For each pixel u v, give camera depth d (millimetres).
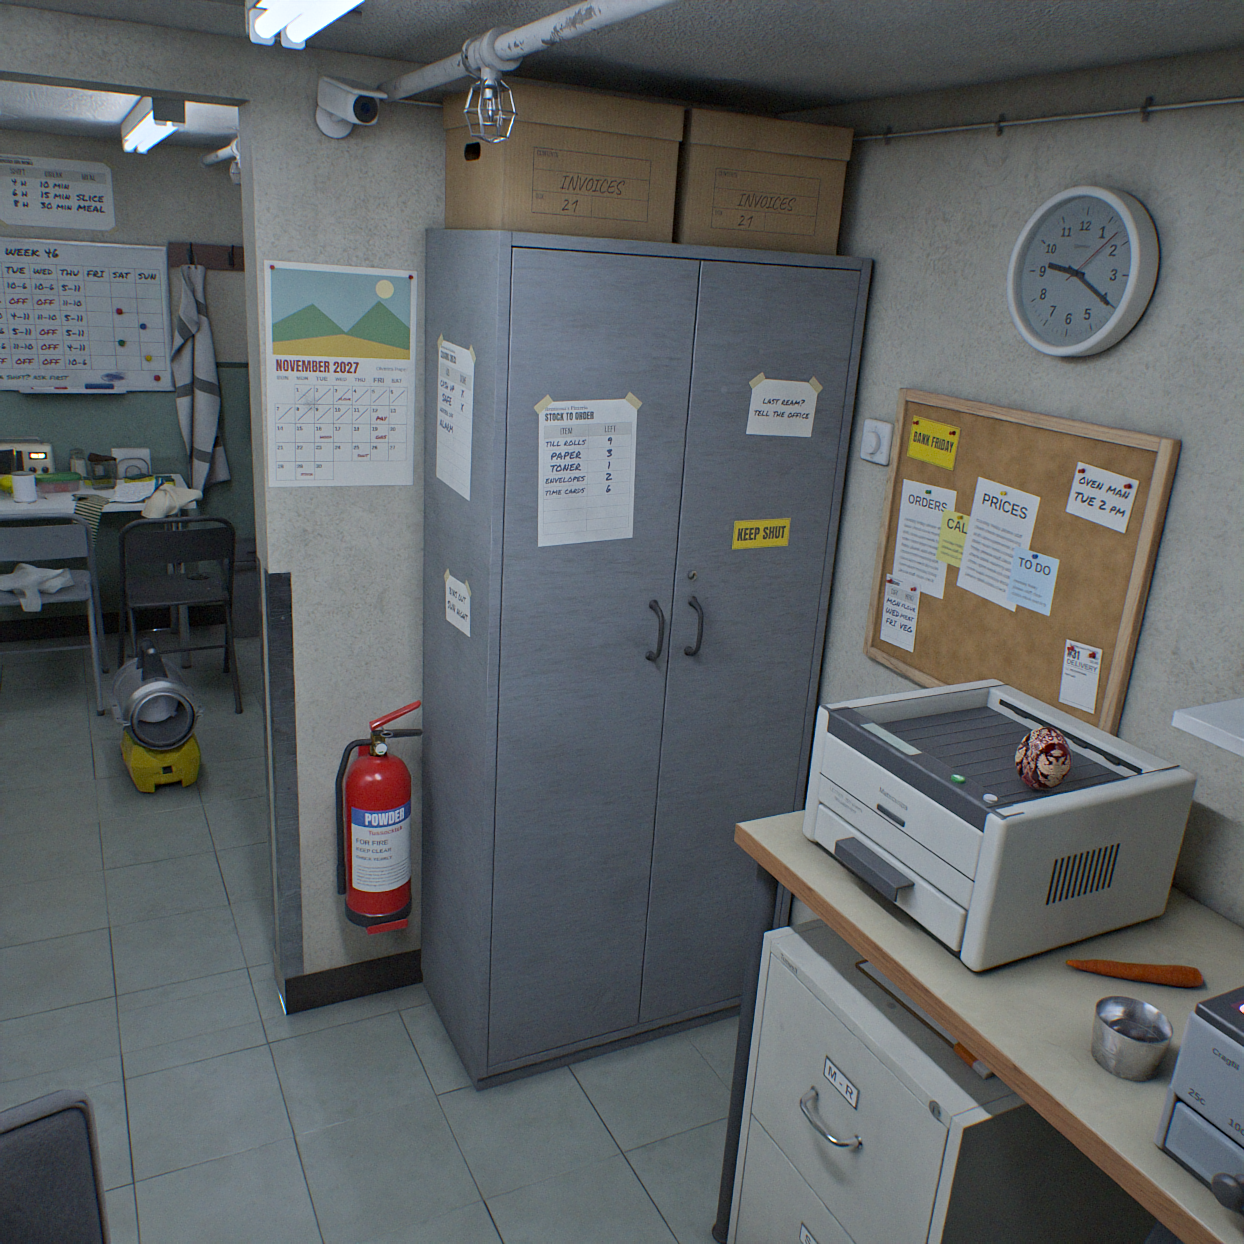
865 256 2247
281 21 1348
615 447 2068
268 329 2126
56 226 4416
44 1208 1134
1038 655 1909
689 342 2071
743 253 2065
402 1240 2040
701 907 2534
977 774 1587
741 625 2334
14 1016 2549
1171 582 1683
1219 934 1601
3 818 3389
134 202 4513
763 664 2394
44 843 3268
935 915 1513
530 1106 2381
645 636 2232
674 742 2350
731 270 2064
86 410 4668
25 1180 1116
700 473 2171
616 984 2489
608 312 1979
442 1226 2074
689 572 2231
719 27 1614
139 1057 2448
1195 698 1664
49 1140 1127
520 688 2137
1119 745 1641
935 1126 1483
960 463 2035
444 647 2327
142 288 4609
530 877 2288
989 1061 1343
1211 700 1641
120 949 2810
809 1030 1734
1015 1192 1542
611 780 2305
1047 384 1862
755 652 2374
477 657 2138
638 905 2446
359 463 2286
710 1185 2207
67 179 4384
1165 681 1708
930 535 2122
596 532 2106
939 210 2051
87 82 1897
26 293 4428
